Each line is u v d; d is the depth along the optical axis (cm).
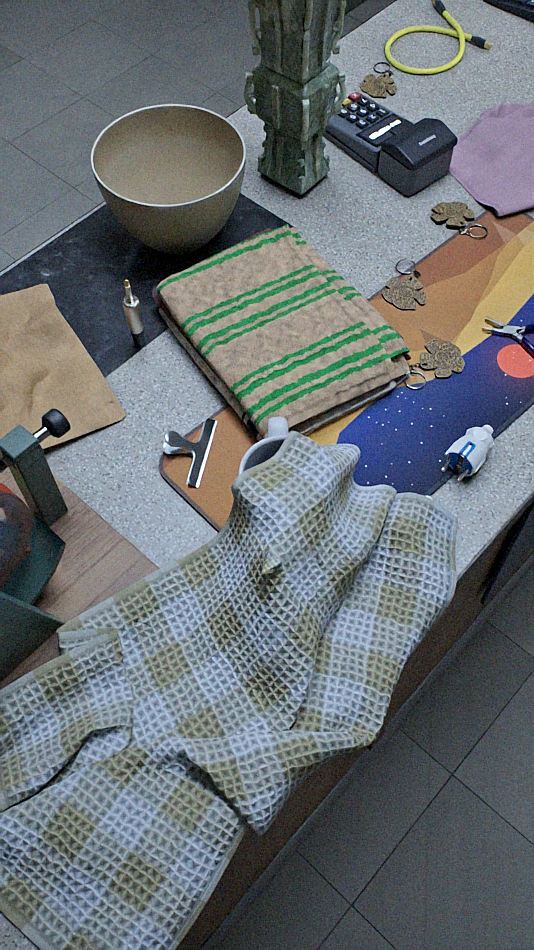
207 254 107.9
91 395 95.4
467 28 132.5
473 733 169.2
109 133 103.0
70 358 99.2
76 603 81.0
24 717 75.3
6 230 245.3
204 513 88.0
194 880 70.3
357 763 149.4
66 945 67.9
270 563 73.9
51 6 303.9
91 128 268.7
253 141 119.4
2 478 88.4
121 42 292.3
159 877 70.0
